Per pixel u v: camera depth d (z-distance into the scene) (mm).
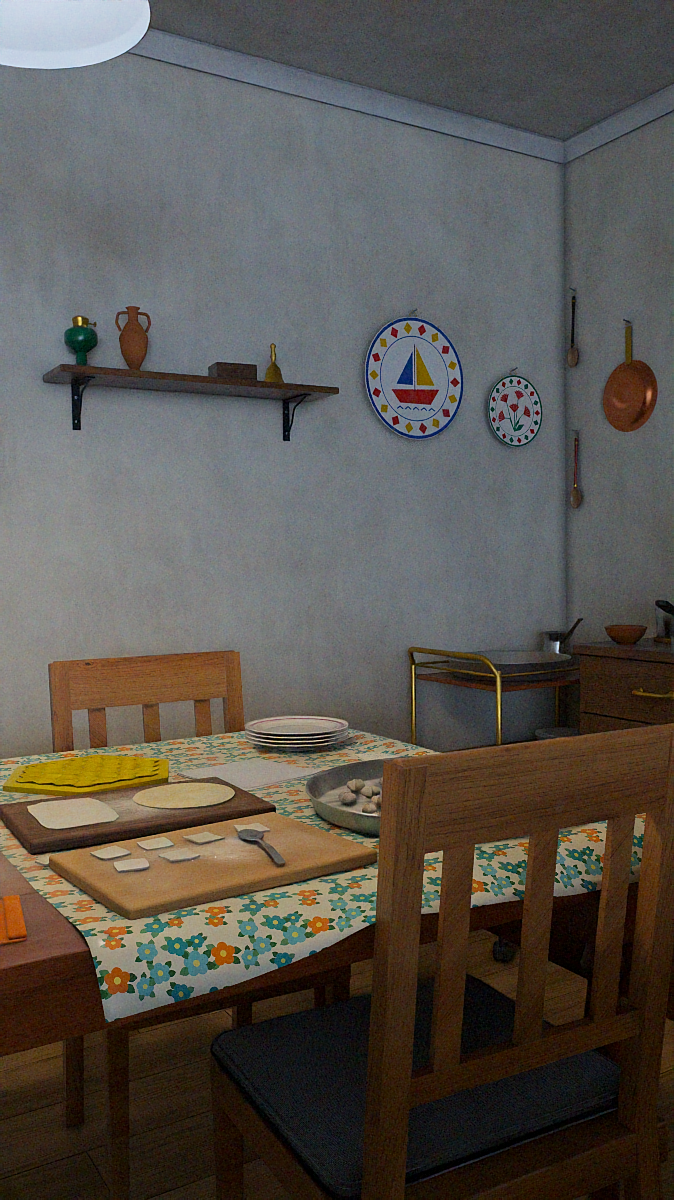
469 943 2802
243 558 2716
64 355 2445
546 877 1039
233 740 1870
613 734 1049
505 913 1221
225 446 2676
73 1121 1932
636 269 3024
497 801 982
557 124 3075
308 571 2822
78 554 2480
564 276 3284
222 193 2646
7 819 1282
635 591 3079
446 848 962
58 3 1376
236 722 2046
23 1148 1858
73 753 1748
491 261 3125
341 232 2840
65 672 1900
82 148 2450
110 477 2516
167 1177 1763
